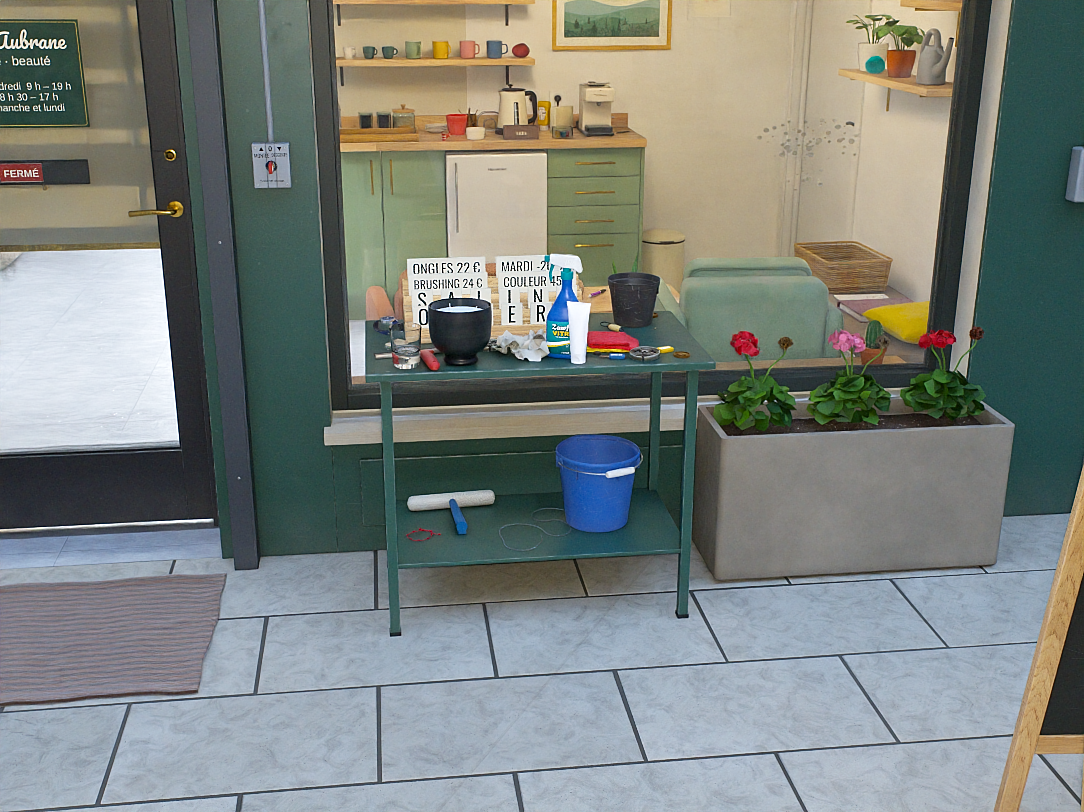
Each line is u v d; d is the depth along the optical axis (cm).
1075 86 380.3
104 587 374.3
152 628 351.6
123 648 341.6
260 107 351.5
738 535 373.8
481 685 325.8
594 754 297.6
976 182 396.5
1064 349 408.1
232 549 392.9
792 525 375.1
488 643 345.9
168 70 371.2
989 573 386.7
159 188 381.6
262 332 372.1
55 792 284.0
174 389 403.4
